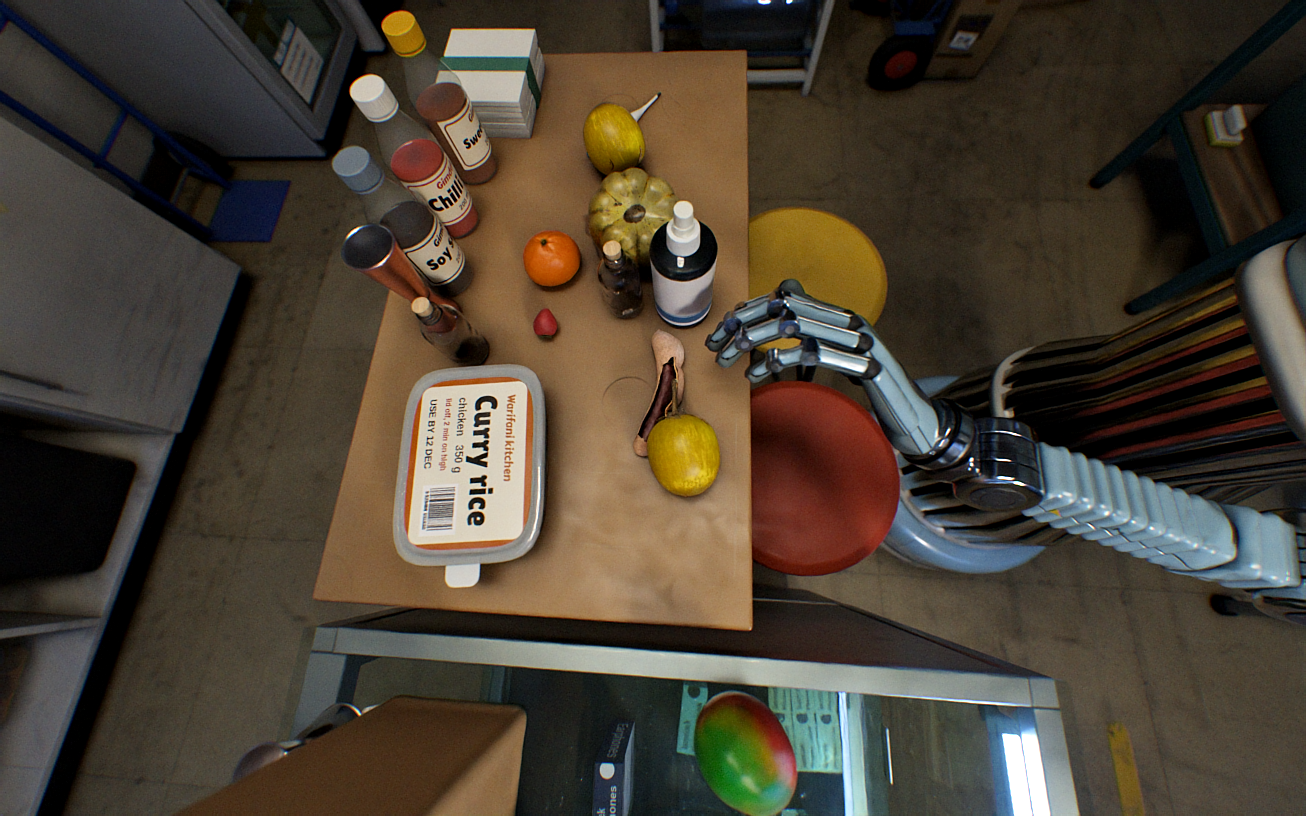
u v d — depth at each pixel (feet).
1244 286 1.478
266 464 4.647
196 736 3.948
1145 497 1.338
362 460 1.505
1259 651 3.678
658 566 1.354
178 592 4.319
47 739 3.657
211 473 4.652
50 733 3.668
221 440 4.753
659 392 1.453
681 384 1.458
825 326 1.170
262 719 3.957
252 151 5.650
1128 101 5.344
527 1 6.462
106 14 4.187
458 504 1.288
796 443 2.356
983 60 5.348
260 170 5.821
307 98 5.216
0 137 3.215
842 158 5.344
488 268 1.696
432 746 0.998
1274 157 3.832
